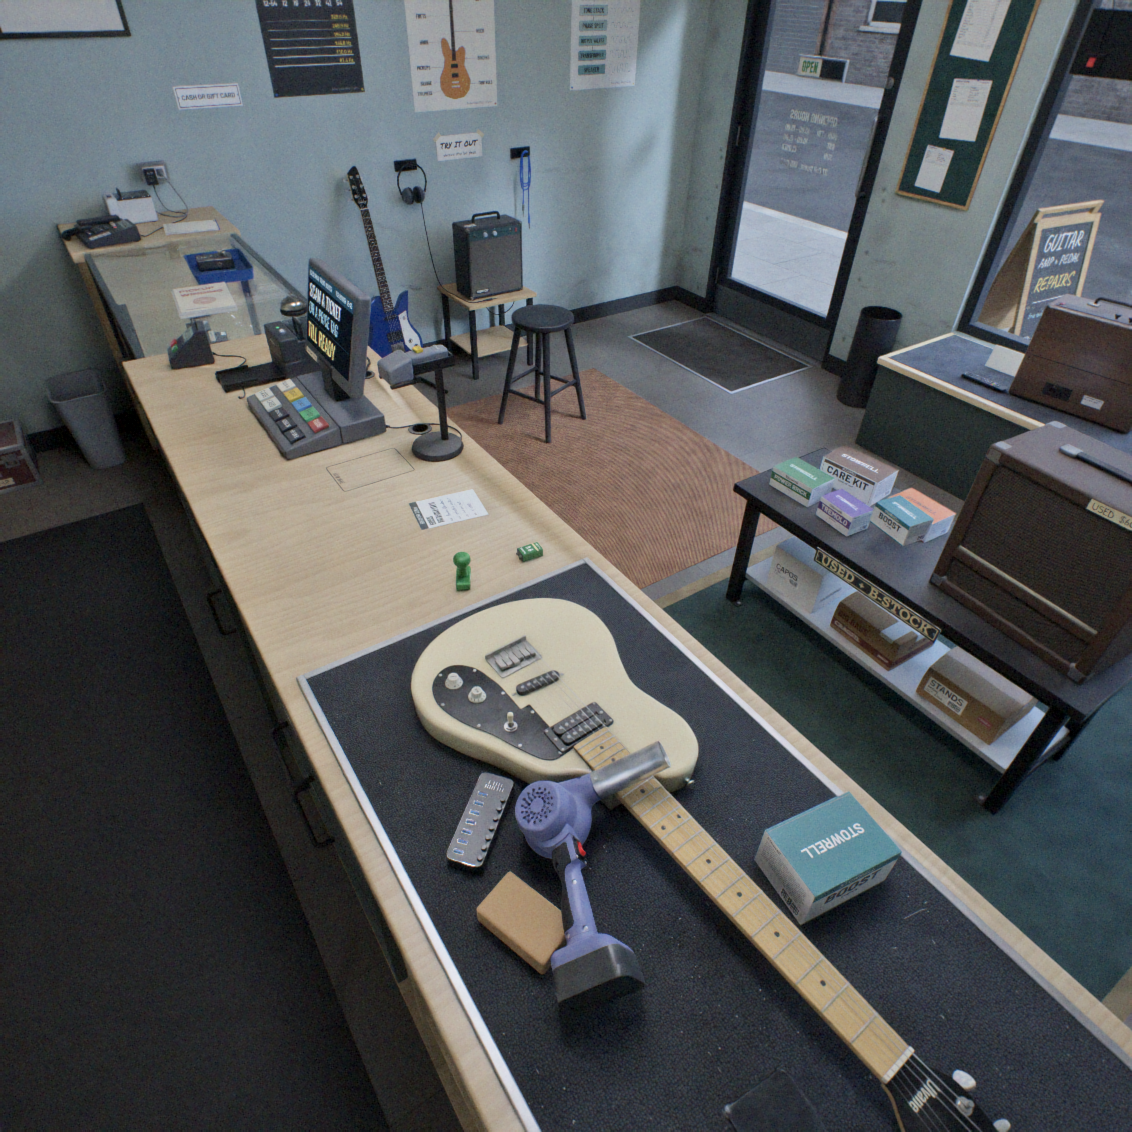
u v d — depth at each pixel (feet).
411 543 4.612
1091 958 5.717
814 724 7.440
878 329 11.936
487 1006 2.554
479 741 3.249
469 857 2.900
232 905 5.930
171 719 7.360
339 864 6.224
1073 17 9.195
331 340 5.455
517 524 4.786
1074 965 5.675
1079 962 5.693
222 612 8.585
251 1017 5.307
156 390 6.169
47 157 9.449
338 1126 4.821
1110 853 6.402
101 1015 5.301
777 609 8.761
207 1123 4.821
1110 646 5.449
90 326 10.728
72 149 9.542
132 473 10.845
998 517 5.899
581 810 2.906
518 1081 2.385
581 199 14.086
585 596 4.214
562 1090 2.367
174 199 10.455
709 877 2.747
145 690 7.644
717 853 2.822
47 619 8.432
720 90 13.824
